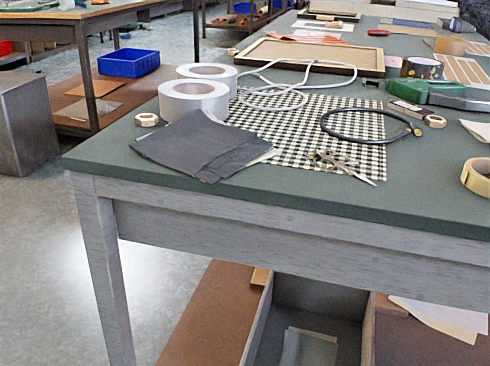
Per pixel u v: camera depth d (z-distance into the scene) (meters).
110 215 0.676
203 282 1.375
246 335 1.194
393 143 0.688
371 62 1.135
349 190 0.545
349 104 0.857
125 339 0.809
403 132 0.703
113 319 0.765
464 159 0.644
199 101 0.698
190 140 0.633
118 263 0.730
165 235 0.683
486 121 0.806
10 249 1.747
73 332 1.388
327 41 1.463
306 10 2.118
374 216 0.514
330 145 0.669
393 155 0.646
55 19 2.226
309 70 1.074
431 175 0.591
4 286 1.555
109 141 0.651
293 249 0.628
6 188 2.179
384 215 0.510
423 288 0.601
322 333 1.196
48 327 1.399
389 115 0.799
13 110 2.135
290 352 1.130
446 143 0.697
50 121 2.435
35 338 1.355
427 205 0.519
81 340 1.361
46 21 2.245
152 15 3.212
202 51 5.281
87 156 0.602
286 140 0.681
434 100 0.862
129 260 1.718
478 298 0.585
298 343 1.157
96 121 2.505
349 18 1.906
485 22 3.356
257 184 0.550
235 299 1.314
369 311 1.116
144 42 5.631
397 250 0.536
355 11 2.704
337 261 0.618
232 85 0.847
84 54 2.288
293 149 0.651
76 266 1.674
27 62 4.439
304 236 0.611
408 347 1.178
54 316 1.443
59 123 2.621
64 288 1.564
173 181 0.568
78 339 1.364
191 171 0.562
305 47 1.283
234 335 1.192
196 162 0.576
